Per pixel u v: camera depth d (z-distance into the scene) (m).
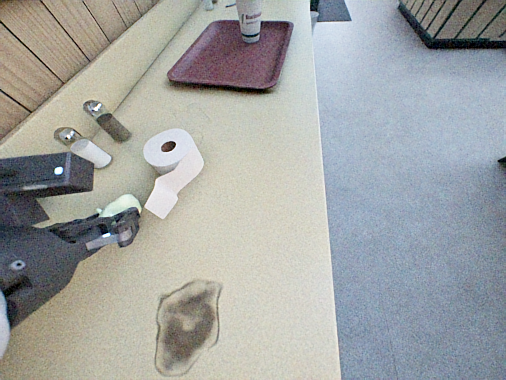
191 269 0.243
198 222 0.277
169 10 0.605
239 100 0.429
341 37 2.529
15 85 0.282
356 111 1.726
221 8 0.765
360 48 2.339
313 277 0.230
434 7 2.113
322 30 2.679
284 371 0.187
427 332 0.880
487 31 1.986
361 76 2.017
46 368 0.200
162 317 0.218
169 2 0.602
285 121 0.382
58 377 0.195
